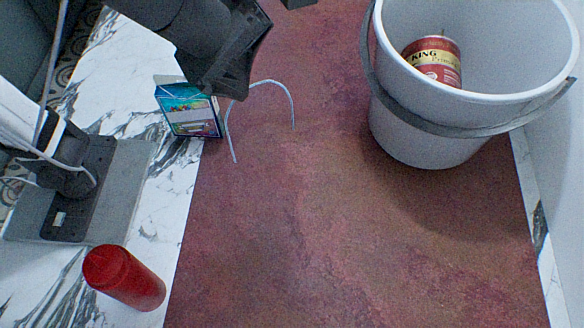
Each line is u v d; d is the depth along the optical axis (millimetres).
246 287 613
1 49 1570
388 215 672
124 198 674
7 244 644
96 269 450
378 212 675
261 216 670
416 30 713
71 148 568
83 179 633
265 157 725
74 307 598
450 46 598
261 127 757
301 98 791
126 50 851
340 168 715
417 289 614
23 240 644
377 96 590
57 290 610
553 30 578
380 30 540
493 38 681
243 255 638
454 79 571
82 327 585
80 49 1957
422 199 687
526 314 597
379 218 670
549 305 604
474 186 700
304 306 601
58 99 1807
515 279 622
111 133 749
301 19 900
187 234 654
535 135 720
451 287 616
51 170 553
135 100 787
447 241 651
